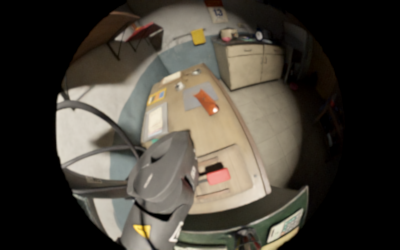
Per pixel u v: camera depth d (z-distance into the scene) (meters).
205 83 0.466
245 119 1.102
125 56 0.349
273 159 0.758
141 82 0.542
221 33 0.733
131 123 0.384
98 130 0.182
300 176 0.478
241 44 0.703
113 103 0.280
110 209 0.081
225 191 0.201
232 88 1.291
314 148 0.498
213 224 0.222
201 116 0.370
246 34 0.809
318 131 0.529
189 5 0.366
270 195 0.289
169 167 0.083
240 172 0.220
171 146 0.112
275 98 1.093
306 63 0.547
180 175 0.085
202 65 0.611
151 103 0.535
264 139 0.903
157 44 0.843
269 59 0.838
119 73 0.317
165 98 0.517
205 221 0.263
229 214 0.285
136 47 0.432
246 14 0.448
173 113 0.428
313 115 0.671
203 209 0.199
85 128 0.120
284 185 0.547
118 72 0.308
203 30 0.798
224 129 0.314
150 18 0.414
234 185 0.206
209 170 0.249
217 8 0.426
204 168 0.256
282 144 0.786
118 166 0.229
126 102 0.372
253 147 0.254
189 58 1.186
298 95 0.944
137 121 0.435
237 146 0.260
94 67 0.127
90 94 0.142
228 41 0.733
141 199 0.060
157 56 0.960
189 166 0.108
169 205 0.058
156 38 0.753
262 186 0.185
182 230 0.176
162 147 0.123
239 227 0.141
